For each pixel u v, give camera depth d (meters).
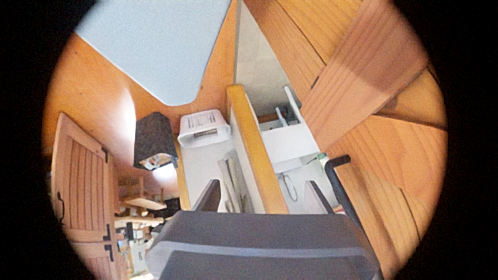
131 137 2.024
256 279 0.062
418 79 0.189
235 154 2.211
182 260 0.070
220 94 1.832
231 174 1.925
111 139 1.931
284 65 0.514
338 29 0.294
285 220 0.087
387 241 0.281
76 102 1.316
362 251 0.068
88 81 1.200
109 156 2.140
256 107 2.253
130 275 5.681
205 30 0.323
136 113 1.698
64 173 1.227
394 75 0.208
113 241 1.738
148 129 1.677
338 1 0.273
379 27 0.207
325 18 0.315
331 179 0.307
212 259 0.071
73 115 1.420
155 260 0.080
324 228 0.081
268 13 0.522
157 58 0.344
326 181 2.161
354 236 0.074
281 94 2.156
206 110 2.005
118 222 2.667
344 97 0.306
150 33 0.294
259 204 1.592
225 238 0.078
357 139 0.300
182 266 0.068
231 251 0.073
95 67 1.127
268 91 2.025
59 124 1.268
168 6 0.263
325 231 0.079
